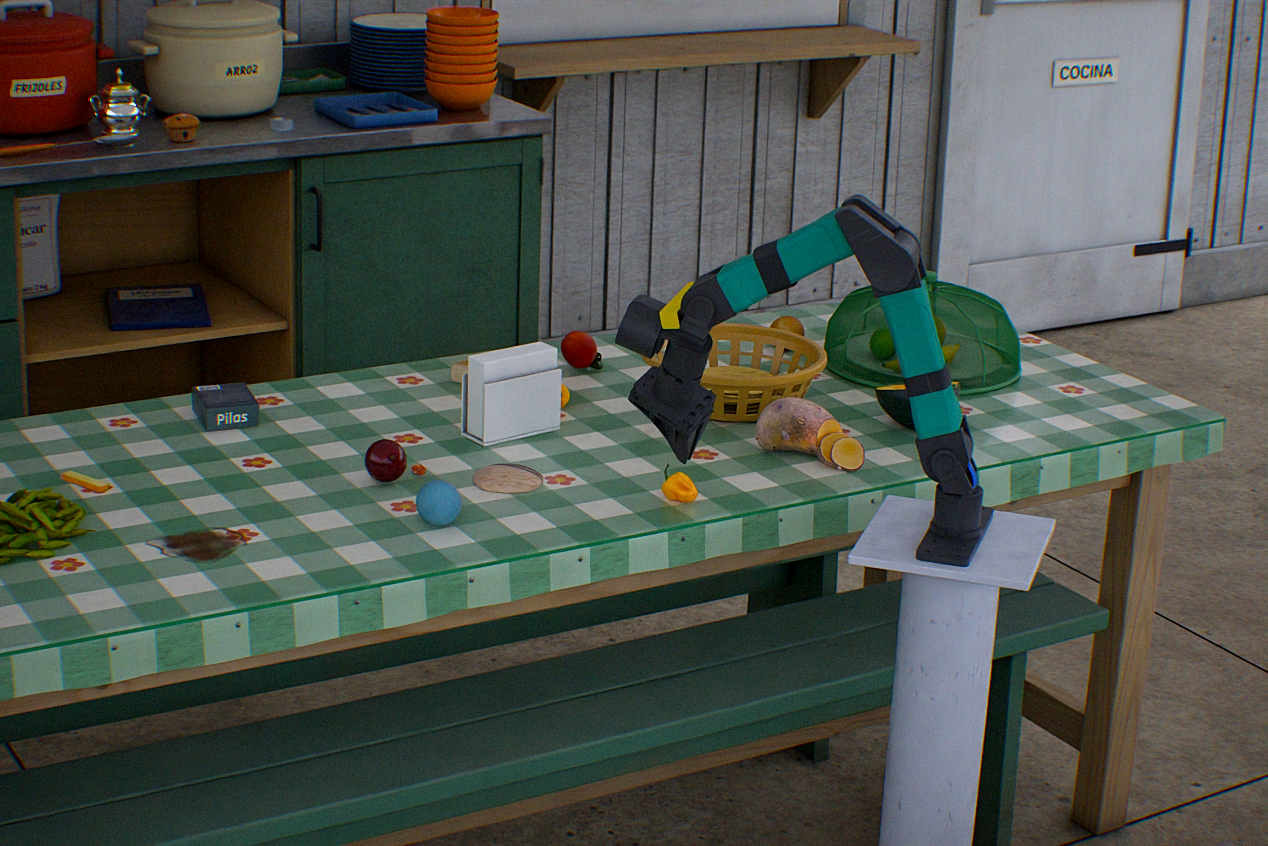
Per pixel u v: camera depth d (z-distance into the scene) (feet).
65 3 15.791
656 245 19.101
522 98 17.800
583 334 11.793
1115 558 11.862
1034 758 13.180
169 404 11.126
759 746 12.213
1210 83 22.078
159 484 10.072
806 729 12.361
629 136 18.664
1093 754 12.224
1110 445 11.177
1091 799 12.286
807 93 19.460
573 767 10.058
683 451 9.953
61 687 8.503
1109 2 20.919
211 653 8.809
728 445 10.869
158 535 9.500
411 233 15.591
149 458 10.385
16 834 9.017
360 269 15.464
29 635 8.482
